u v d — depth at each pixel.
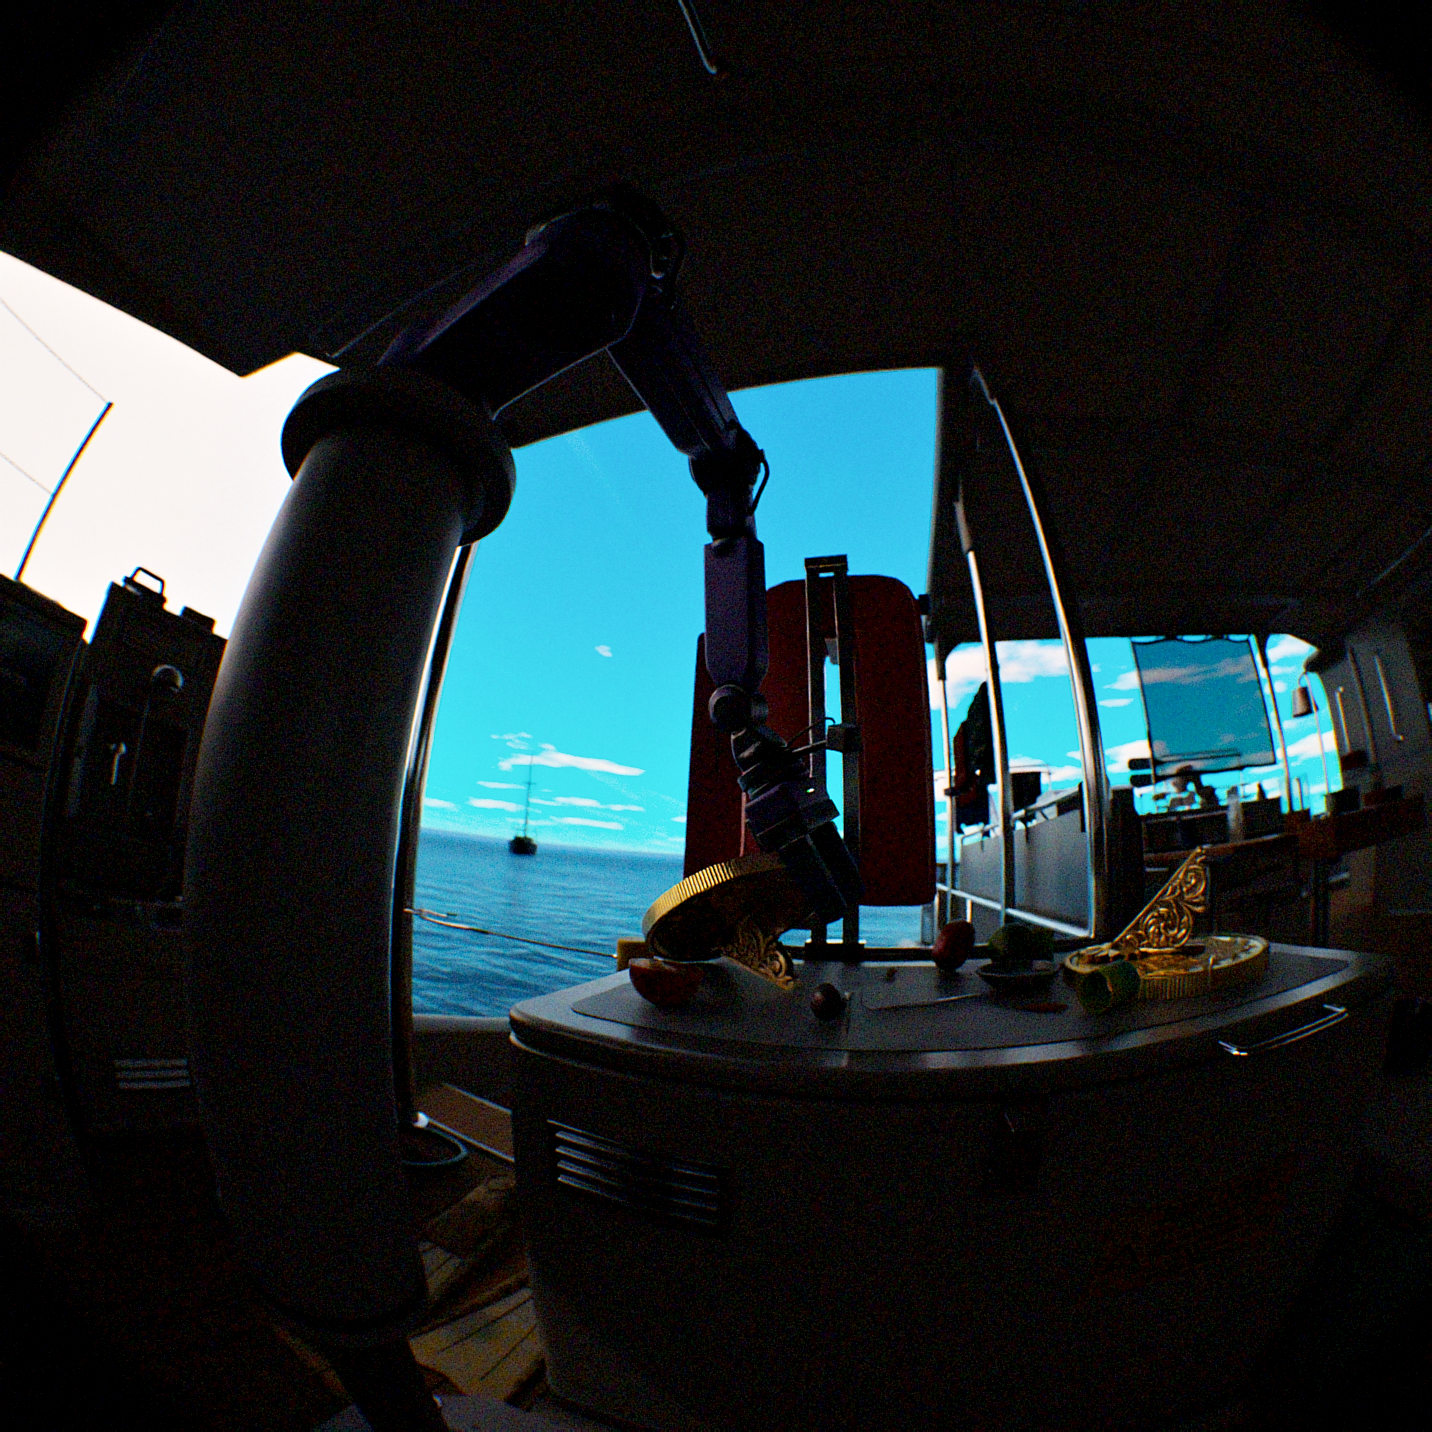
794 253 0.916
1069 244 0.739
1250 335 0.737
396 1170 0.158
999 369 0.995
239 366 0.926
